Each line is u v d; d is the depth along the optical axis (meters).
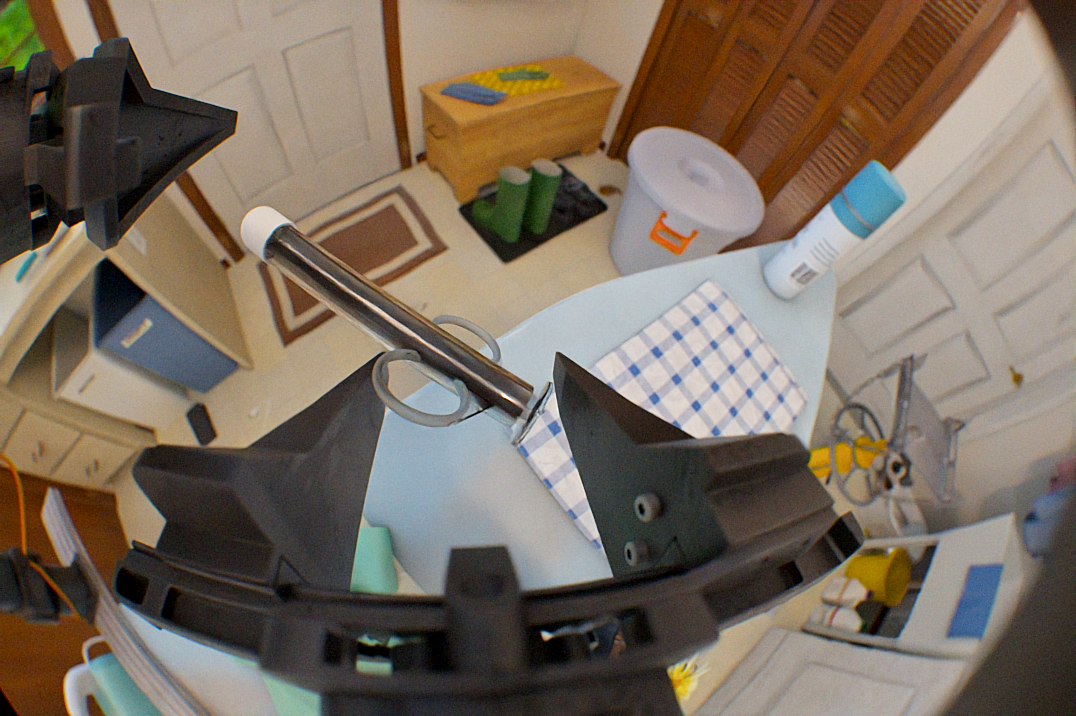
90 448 0.516
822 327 0.469
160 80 0.470
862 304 1.275
